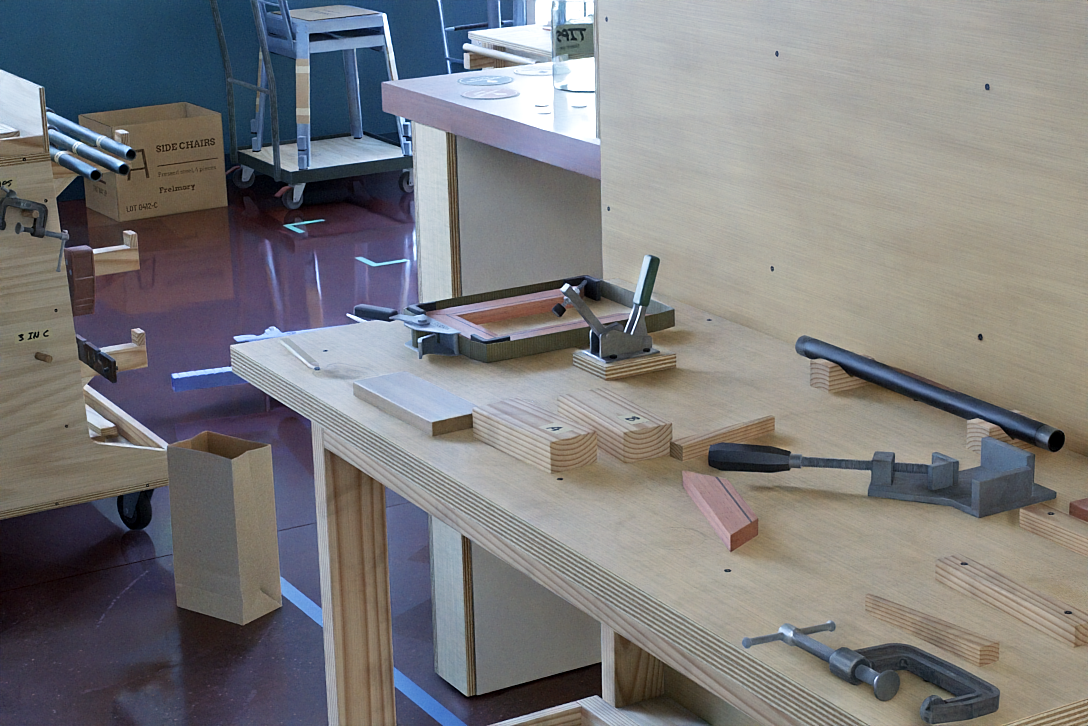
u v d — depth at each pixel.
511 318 3.048
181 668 4.123
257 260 7.178
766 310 2.936
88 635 4.282
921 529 2.238
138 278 6.989
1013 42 2.434
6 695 4.029
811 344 2.741
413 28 8.696
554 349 2.882
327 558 2.981
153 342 6.271
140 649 4.211
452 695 3.979
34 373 4.516
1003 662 1.926
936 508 2.294
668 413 2.624
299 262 7.138
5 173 4.386
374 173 8.477
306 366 2.851
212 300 6.703
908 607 1.999
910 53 2.590
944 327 2.620
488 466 2.457
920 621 1.972
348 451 2.859
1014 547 2.184
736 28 2.888
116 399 5.756
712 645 2.010
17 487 4.557
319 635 4.253
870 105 2.671
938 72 2.552
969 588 2.063
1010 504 2.281
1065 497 2.316
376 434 2.585
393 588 4.470
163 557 4.668
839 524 2.257
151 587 4.509
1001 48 2.453
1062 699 1.853
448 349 2.902
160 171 7.810
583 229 3.845
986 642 1.922
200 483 4.290
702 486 2.321
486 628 3.942
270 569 4.344
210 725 3.887
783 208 2.863
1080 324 2.417
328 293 6.748
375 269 7.023
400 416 2.622
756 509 2.305
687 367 2.803
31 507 4.583
